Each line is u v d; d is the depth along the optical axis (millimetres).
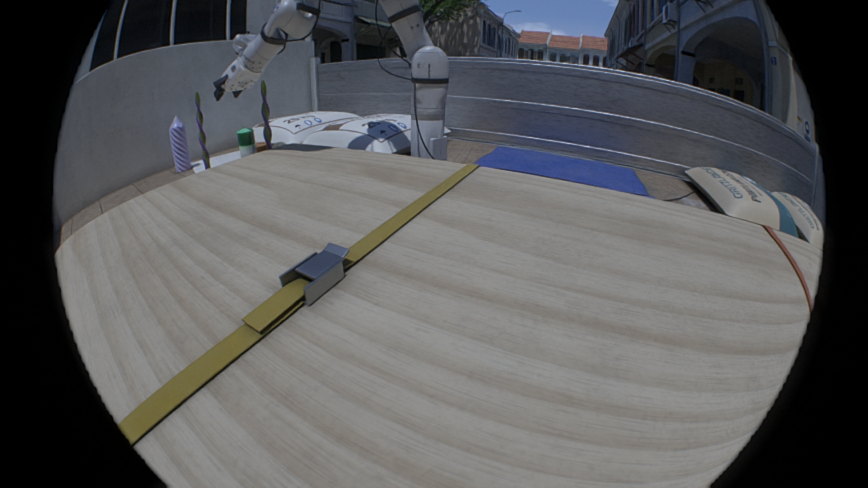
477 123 1261
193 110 979
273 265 292
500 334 222
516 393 173
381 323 230
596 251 334
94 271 218
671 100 885
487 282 283
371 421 152
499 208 443
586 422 147
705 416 123
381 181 540
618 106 989
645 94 925
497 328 228
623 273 292
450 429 150
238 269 280
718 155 857
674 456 105
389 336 218
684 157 931
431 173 589
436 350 207
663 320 222
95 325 147
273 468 113
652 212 445
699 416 126
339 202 449
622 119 997
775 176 725
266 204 436
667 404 145
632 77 923
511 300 259
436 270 300
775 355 133
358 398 167
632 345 201
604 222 407
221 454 109
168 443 95
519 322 234
